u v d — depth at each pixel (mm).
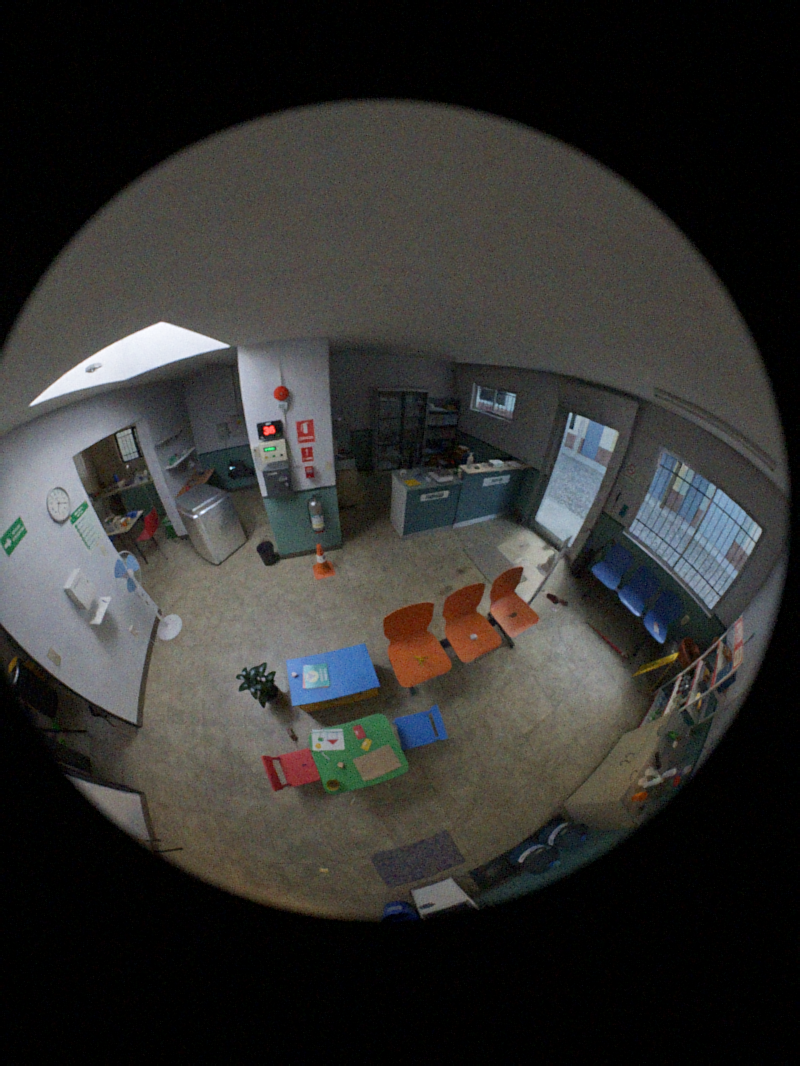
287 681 1750
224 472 4477
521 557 3201
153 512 2675
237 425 4007
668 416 1239
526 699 1521
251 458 4561
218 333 1018
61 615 552
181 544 3200
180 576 2634
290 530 2915
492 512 3978
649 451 1619
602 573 2235
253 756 1078
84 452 2464
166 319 507
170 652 1688
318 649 2075
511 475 3645
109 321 258
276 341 1749
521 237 215
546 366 2171
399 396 4912
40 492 508
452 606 1864
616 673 1412
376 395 4490
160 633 1812
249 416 2043
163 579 2524
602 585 2477
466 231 253
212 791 655
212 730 1166
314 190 136
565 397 2536
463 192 131
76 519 951
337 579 2881
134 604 1596
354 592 2719
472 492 3519
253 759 1054
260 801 730
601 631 1937
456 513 3643
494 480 3549
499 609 2010
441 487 3246
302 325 1286
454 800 840
